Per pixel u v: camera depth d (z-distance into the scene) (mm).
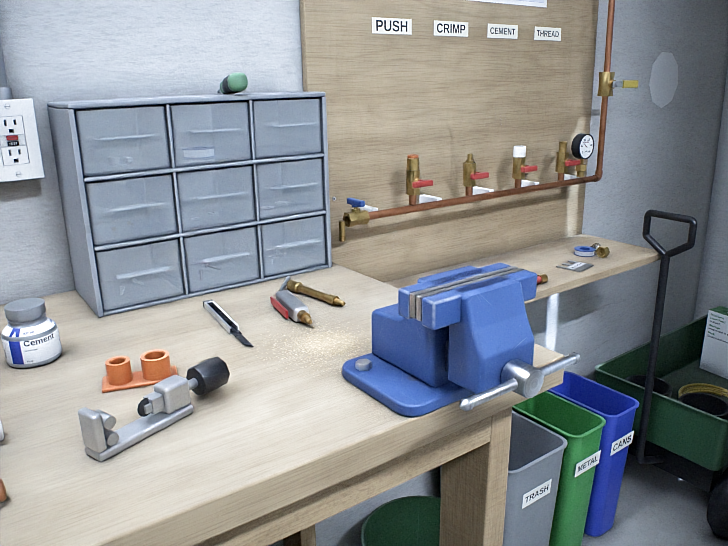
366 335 809
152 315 893
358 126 1239
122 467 537
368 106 1242
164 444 571
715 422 1552
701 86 2000
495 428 759
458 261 1494
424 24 1273
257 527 580
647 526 1743
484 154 1461
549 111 1559
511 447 1626
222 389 674
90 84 956
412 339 647
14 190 928
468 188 1359
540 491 1446
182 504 488
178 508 484
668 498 1857
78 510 481
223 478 521
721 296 2247
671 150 1978
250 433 588
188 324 857
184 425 603
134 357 756
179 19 1010
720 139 2143
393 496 1588
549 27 1489
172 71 1024
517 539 1446
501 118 1466
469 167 1340
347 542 1530
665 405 1663
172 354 763
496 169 1496
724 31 2011
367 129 1253
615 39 1680
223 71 1074
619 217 1888
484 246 1534
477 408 663
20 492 502
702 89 2008
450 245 1465
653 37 1782
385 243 1350
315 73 1156
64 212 961
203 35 1039
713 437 1565
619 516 1789
